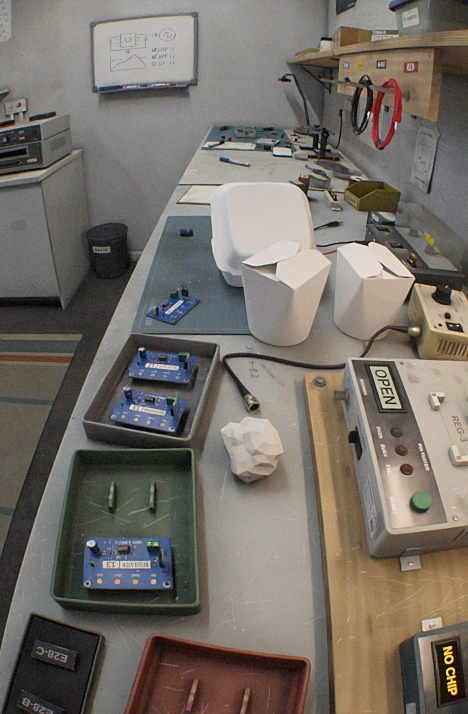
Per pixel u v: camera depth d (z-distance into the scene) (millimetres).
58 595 260
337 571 282
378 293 492
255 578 297
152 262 704
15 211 1809
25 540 1148
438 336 479
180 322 563
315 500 355
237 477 376
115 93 1966
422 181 873
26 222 1849
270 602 280
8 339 1977
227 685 222
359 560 289
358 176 1199
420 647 202
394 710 185
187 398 451
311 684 223
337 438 390
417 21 423
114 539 305
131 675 226
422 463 308
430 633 209
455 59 402
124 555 295
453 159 713
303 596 283
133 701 193
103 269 2418
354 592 267
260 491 364
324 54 928
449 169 738
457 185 713
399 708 185
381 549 277
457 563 275
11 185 1720
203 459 392
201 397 420
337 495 339
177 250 741
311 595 283
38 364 1829
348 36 849
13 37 1663
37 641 226
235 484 370
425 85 404
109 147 2180
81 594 274
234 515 344
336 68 1609
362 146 1355
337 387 446
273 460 354
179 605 254
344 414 411
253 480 366
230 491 364
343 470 360
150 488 349
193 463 356
